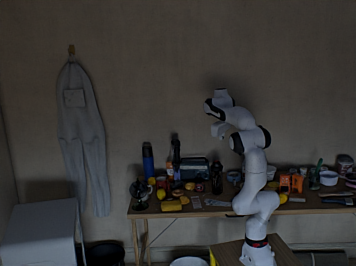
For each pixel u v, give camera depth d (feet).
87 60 10.523
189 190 10.471
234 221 11.779
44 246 8.132
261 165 7.628
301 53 10.279
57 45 10.435
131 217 9.653
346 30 10.074
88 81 10.491
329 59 10.300
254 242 8.085
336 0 9.873
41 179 11.590
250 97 10.664
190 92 10.680
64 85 10.495
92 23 10.239
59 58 10.534
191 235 11.968
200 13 10.074
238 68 10.448
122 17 10.169
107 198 11.476
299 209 9.439
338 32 10.095
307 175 10.851
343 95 10.563
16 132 11.188
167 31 10.232
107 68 10.567
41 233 8.400
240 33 10.184
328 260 11.378
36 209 9.240
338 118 10.751
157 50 10.383
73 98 10.502
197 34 10.228
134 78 10.621
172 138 11.082
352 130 10.836
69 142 10.870
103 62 10.524
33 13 10.218
